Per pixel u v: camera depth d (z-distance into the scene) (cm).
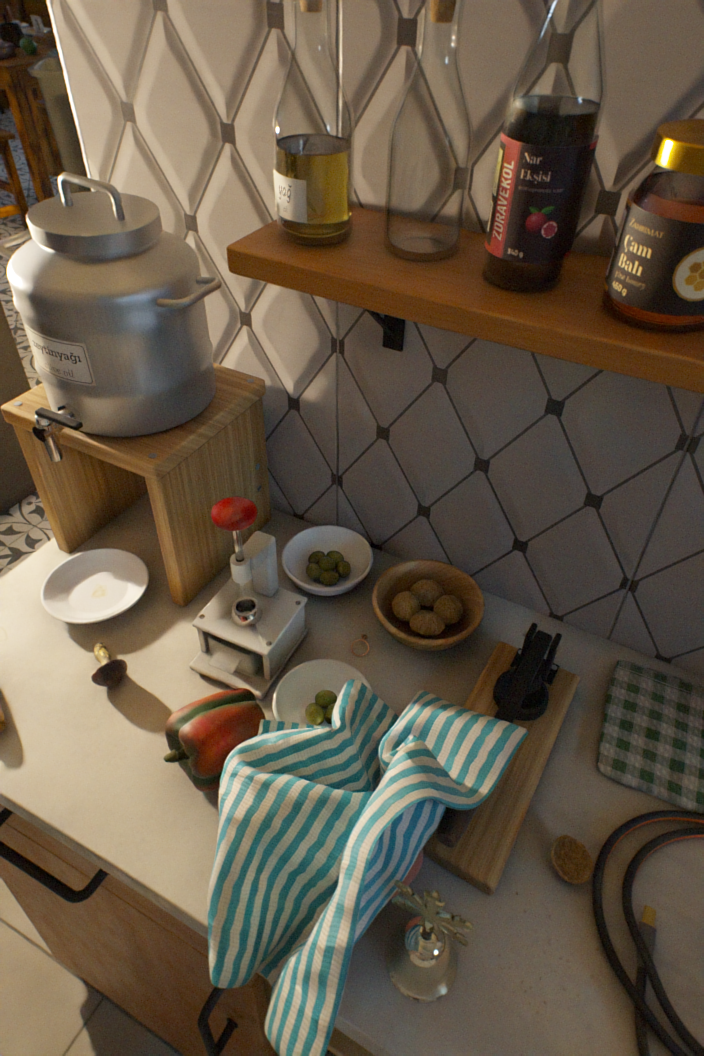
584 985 55.2
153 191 74.7
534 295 51.1
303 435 84.8
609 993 54.9
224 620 72.6
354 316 71.4
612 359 46.8
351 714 63.2
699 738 70.3
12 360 201.0
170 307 62.5
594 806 65.5
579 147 45.2
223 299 78.5
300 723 66.0
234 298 77.7
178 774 66.7
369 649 77.9
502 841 60.8
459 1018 53.4
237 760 56.9
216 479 78.4
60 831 62.9
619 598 76.1
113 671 71.7
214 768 61.7
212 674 73.6
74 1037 125.5
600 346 46.7
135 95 69.3
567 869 61.1
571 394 65.0
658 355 45.3
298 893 55.3
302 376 79.4
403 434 77.2
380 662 76.7
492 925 57.9
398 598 78.4
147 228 63.2
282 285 56.1
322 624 80.4
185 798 65.0
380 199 63.1
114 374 65.9
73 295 61.2
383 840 51.3
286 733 59.3
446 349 68.5
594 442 66.7
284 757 58.4
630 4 47.7
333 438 82.6
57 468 81.2
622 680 74.9
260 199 69.0
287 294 73.9
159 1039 125.3
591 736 70.8
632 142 51.8
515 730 59.7
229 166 68.6
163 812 64.0
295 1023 44.8
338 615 81.5
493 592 84.7
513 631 80.4
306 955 45.9
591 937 57.6
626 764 67.8
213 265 76.4
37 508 226.5
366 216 62.5
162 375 67.8
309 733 58.8
